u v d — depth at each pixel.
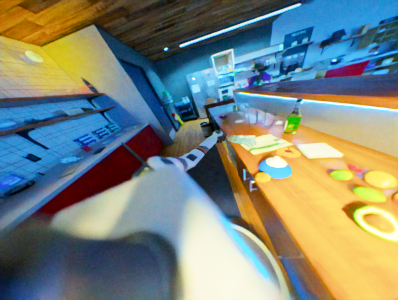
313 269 0.275
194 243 0.079
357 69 3.209
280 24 2.906
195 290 0.060
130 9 1.316
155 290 0.053
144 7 1.343
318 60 3.449
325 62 3.258
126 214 0.114
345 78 0.834
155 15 1.520
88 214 0.127
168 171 0.162
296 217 0.362
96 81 1.806
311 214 0.360
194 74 3.147
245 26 2.672
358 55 3.377
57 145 1.355
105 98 1.996
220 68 3.409
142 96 2.012
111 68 1.687
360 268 0.252
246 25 2.631
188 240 0.081
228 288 0.058
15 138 1.078
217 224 0.088
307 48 3.234
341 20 2.872
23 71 1.274
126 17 1.417
